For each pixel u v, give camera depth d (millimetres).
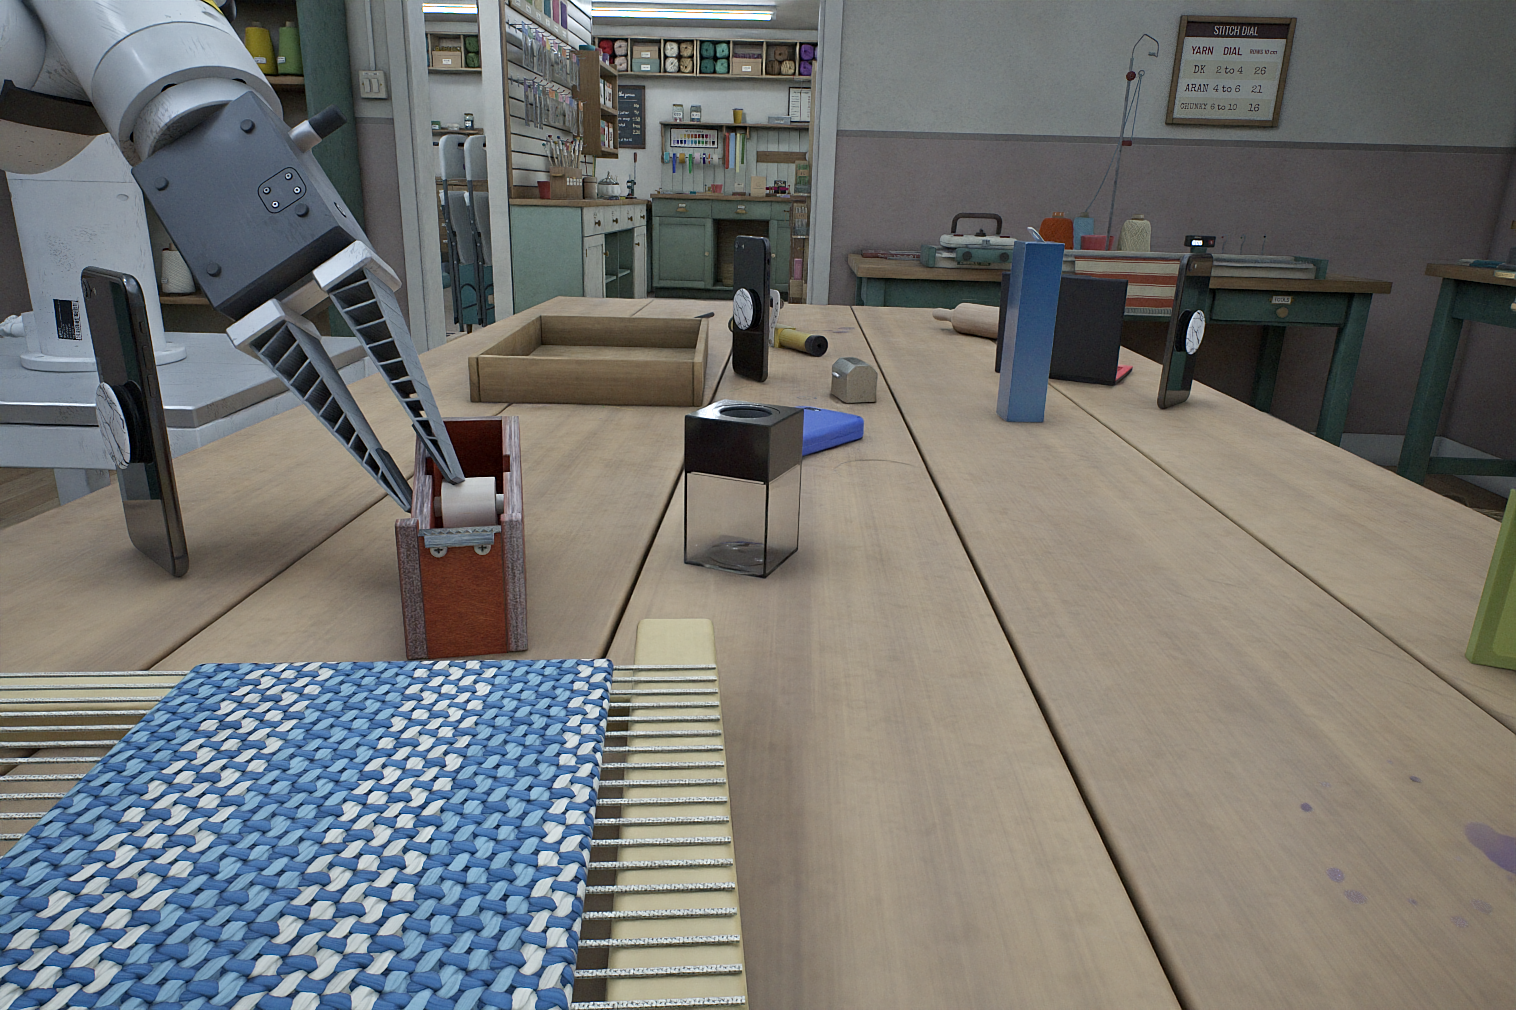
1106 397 929
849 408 848
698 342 929
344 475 612
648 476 629
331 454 659
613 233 6190
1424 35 3218
